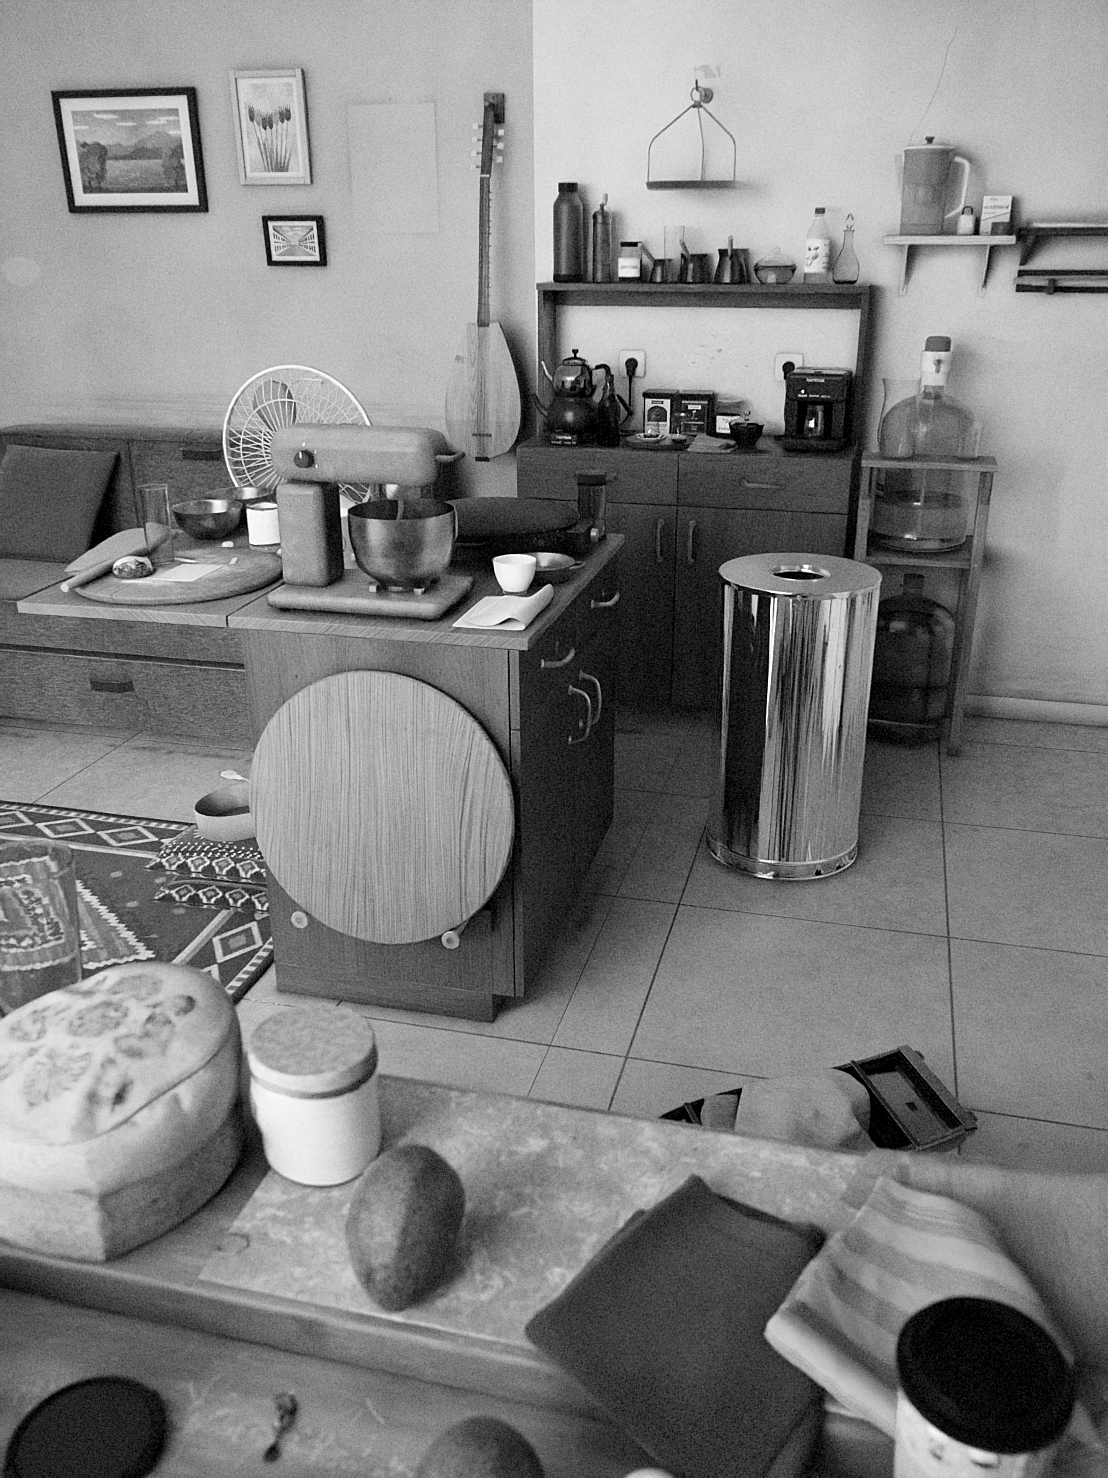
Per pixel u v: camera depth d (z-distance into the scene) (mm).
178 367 4316
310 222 4003
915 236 3427
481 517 2648
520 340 3994
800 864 3018
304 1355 794
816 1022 2502
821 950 2750
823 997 2583
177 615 2340
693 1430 702
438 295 4007
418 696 2250
